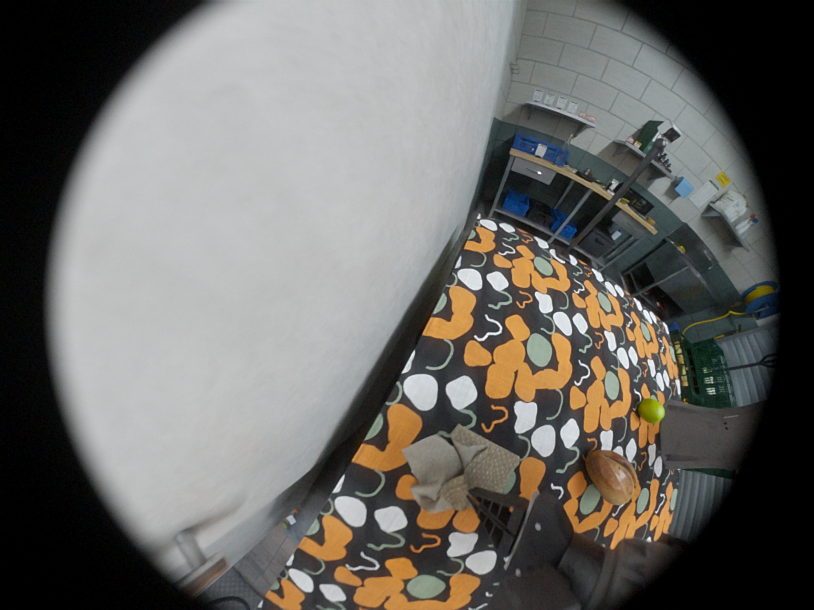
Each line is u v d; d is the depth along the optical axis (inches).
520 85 23.09
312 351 5.71
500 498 3.64
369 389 18.08
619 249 45.98
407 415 8.86
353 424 18.14
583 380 8.62
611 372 8.37
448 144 7.61
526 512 2.53
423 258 14.80
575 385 8.57
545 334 10.92
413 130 4.52
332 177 3.23
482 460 6.64
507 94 27.33
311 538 3.74
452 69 3.31
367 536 4.40
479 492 4.47
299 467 7.42
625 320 10.62
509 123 38.09
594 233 39.94
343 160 3.17
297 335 4.64
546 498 2.43
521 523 2.28
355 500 5.84
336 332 6.90
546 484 5.36
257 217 2.16
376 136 3.47
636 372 7.64
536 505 2.35
